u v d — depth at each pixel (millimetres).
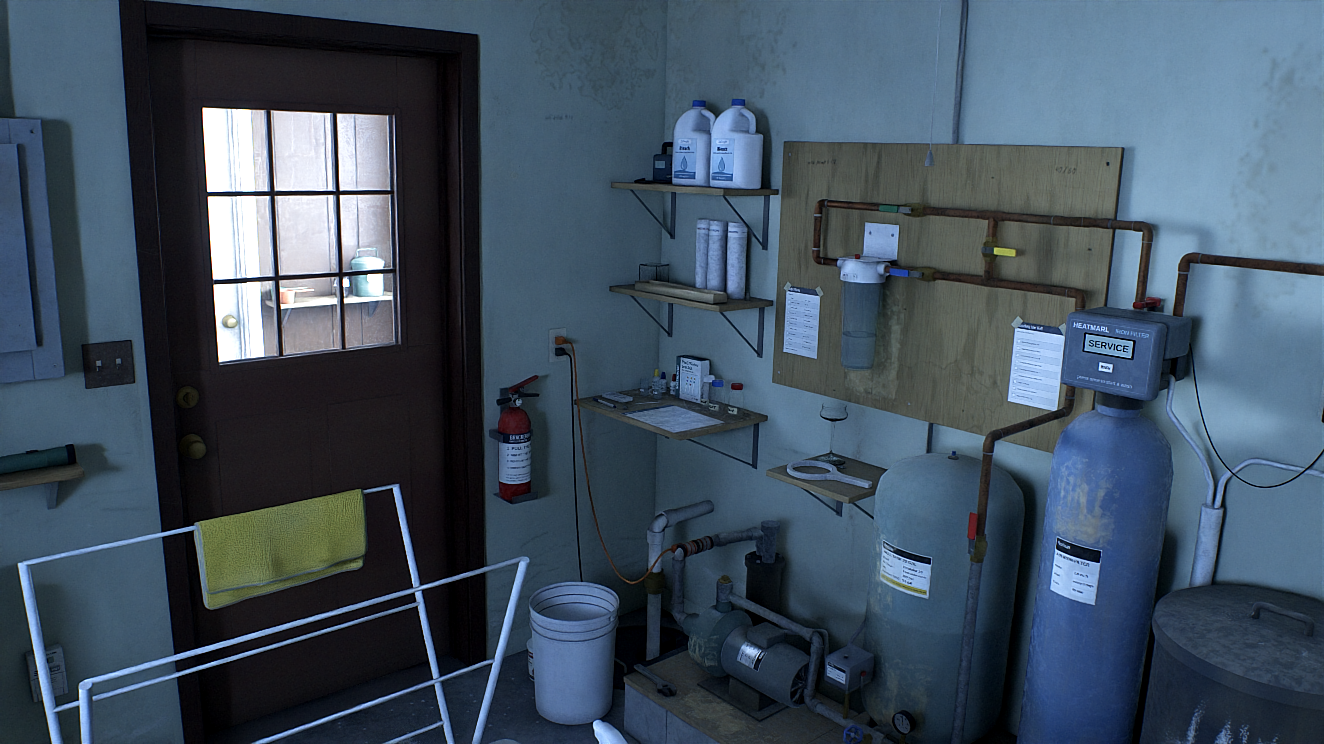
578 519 3553
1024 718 2332
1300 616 1876
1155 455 2077
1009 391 2585
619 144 3377
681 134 3181
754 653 2750
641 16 3342
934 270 2621
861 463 2990
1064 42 2373
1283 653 1807
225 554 1584
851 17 2837
